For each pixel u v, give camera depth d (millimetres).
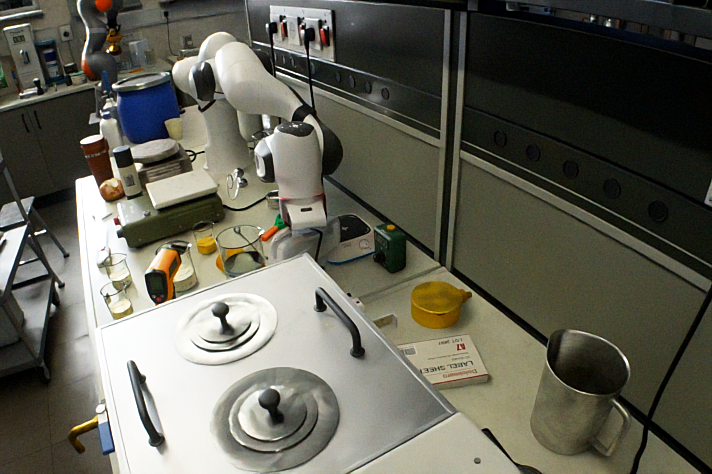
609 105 572
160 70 3349
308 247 922
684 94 478
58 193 3451
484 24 700
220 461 440
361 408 495
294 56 1351
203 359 551
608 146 598
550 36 607
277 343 576
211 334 577
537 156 715
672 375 628
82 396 1874
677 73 475
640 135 550
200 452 448
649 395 677
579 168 655
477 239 928
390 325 904
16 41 2910
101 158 1384
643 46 498
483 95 766
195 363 548
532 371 801
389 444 458
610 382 652
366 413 490
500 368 809
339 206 1302
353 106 1152
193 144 1776
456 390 772
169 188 1184
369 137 1149
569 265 742
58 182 3343
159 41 3754
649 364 660
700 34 360
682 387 618
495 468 423
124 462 432
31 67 3067
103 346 568
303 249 908
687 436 631
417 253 1105
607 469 638
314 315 618
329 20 1091
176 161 1383
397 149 1061
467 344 833
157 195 1152
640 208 589
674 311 595
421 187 1033
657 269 600
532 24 624
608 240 658
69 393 1885
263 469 432
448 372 780
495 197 840
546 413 641
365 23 978
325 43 1131
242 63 956
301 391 508
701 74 451
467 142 846
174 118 1822
